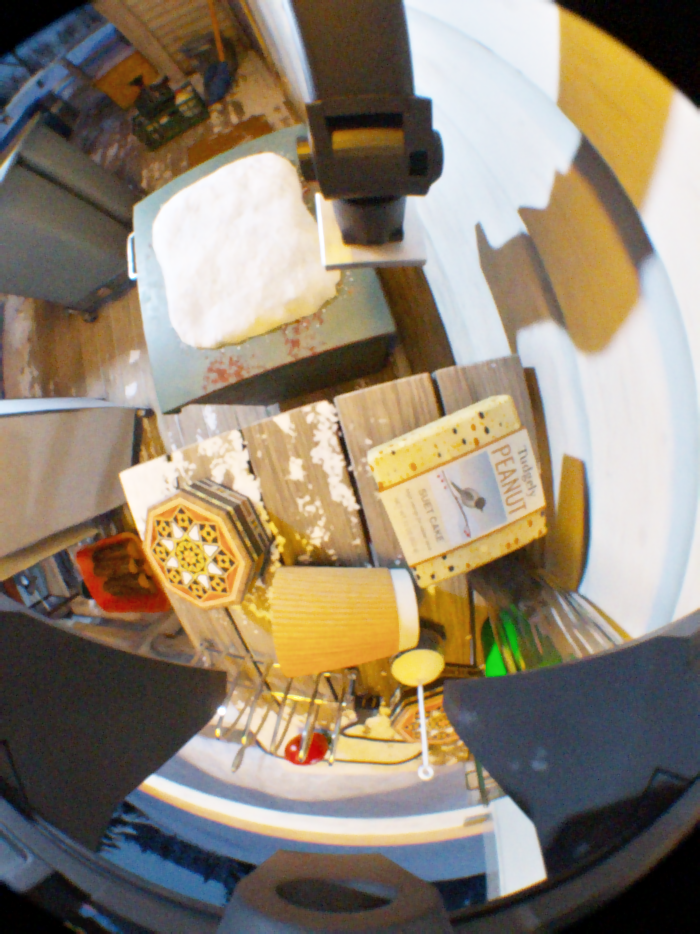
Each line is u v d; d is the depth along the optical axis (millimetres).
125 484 312
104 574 1273
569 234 103
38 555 709
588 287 113
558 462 220
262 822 270
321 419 257
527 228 137
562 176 76
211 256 395
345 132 81
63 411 703
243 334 440
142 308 468
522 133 75
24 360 1293
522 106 55
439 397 246
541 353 202
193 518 242
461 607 268
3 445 502
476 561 193
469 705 57
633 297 81
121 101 651
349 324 416
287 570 241
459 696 63
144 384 1135
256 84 685
